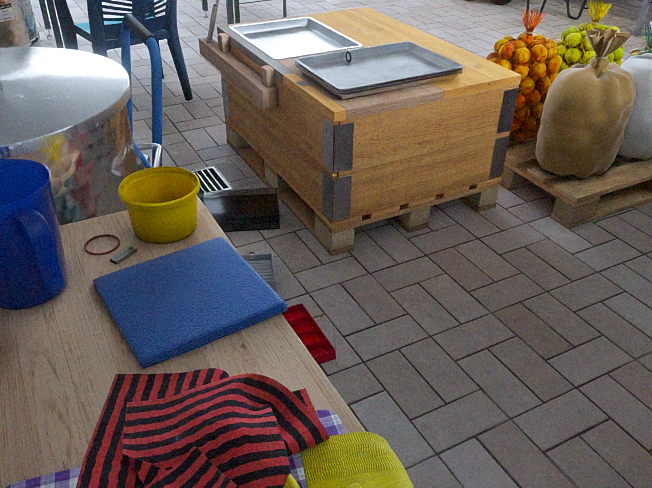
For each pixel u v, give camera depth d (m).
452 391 1.803
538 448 1.645
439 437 1.669
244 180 2.832
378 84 2.123
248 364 0.671
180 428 0.586
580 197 2.446
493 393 1.798
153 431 0.593
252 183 2.809
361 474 0.555
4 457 0.571
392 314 2.079
